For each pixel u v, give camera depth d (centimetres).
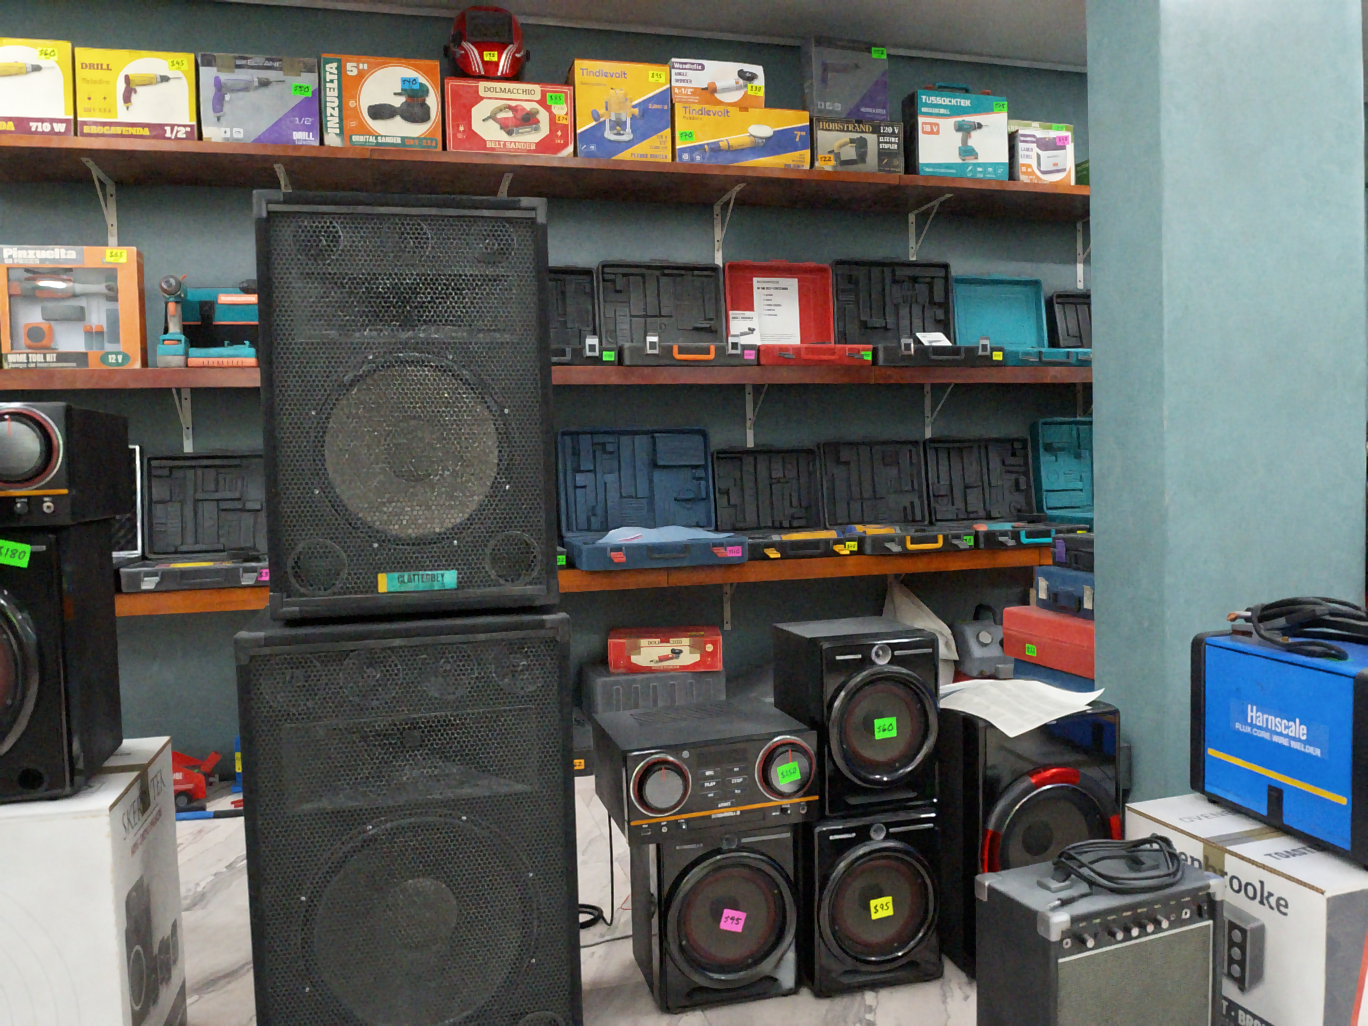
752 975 181.7
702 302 357.9
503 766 153.5
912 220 379.5
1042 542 350.1
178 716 321.9
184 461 315.3
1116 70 239.1
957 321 379.1
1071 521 369.2
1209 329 231.0
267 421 145.8
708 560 316.0
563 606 352.0
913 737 186.7
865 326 372.6
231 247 320.7
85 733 151.0
